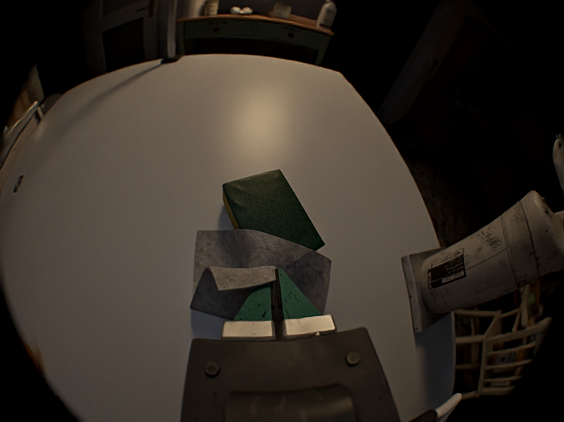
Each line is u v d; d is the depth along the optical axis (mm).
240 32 739
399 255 239
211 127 278
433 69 1122
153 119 266
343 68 2366
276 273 128
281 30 755
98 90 299
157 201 201
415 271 215
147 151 231
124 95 294
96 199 178
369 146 346
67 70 618
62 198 157
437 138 1497
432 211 1435
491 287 101
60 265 120
